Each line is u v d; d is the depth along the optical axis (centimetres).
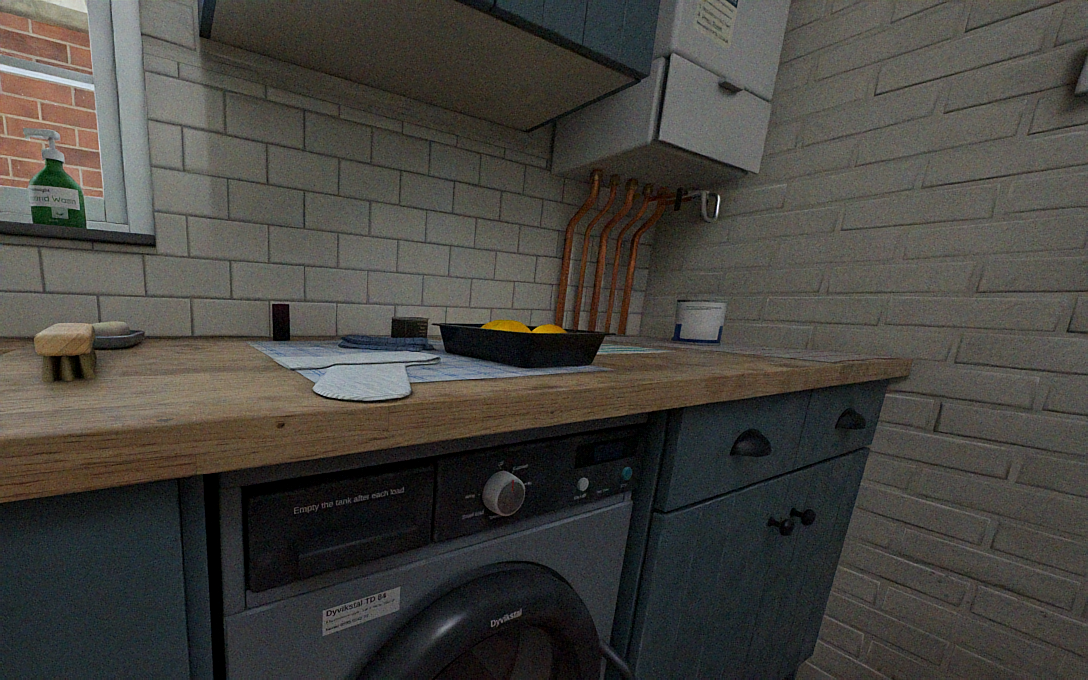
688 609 71.3
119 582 29.5
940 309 89.8
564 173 113.6
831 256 104.0
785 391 66.4
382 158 93.0
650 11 78.8
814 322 107.4
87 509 27.7
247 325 86.8
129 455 25.8
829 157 103.4
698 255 129.8
